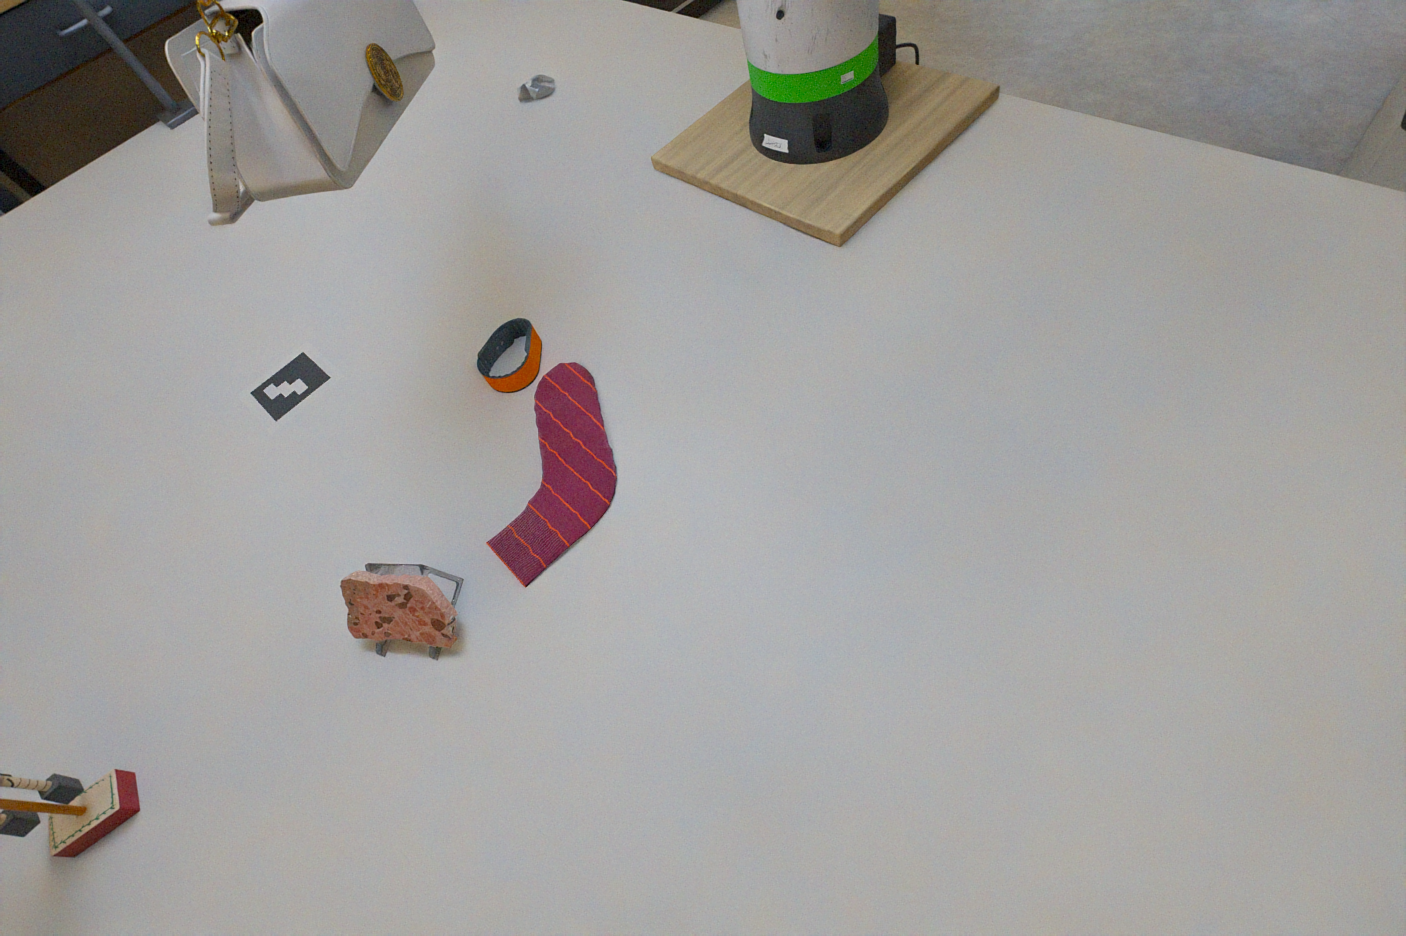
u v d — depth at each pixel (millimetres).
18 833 485
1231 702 412
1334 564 441
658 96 930
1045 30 2028
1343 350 520
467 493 624
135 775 539
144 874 495
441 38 1186
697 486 576
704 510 562
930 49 2100
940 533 508
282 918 459
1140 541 475
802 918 399
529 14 1163
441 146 981
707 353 655
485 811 469
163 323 883
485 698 513
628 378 659
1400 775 377
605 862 436
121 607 637
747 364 637
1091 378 553
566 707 496
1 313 986
